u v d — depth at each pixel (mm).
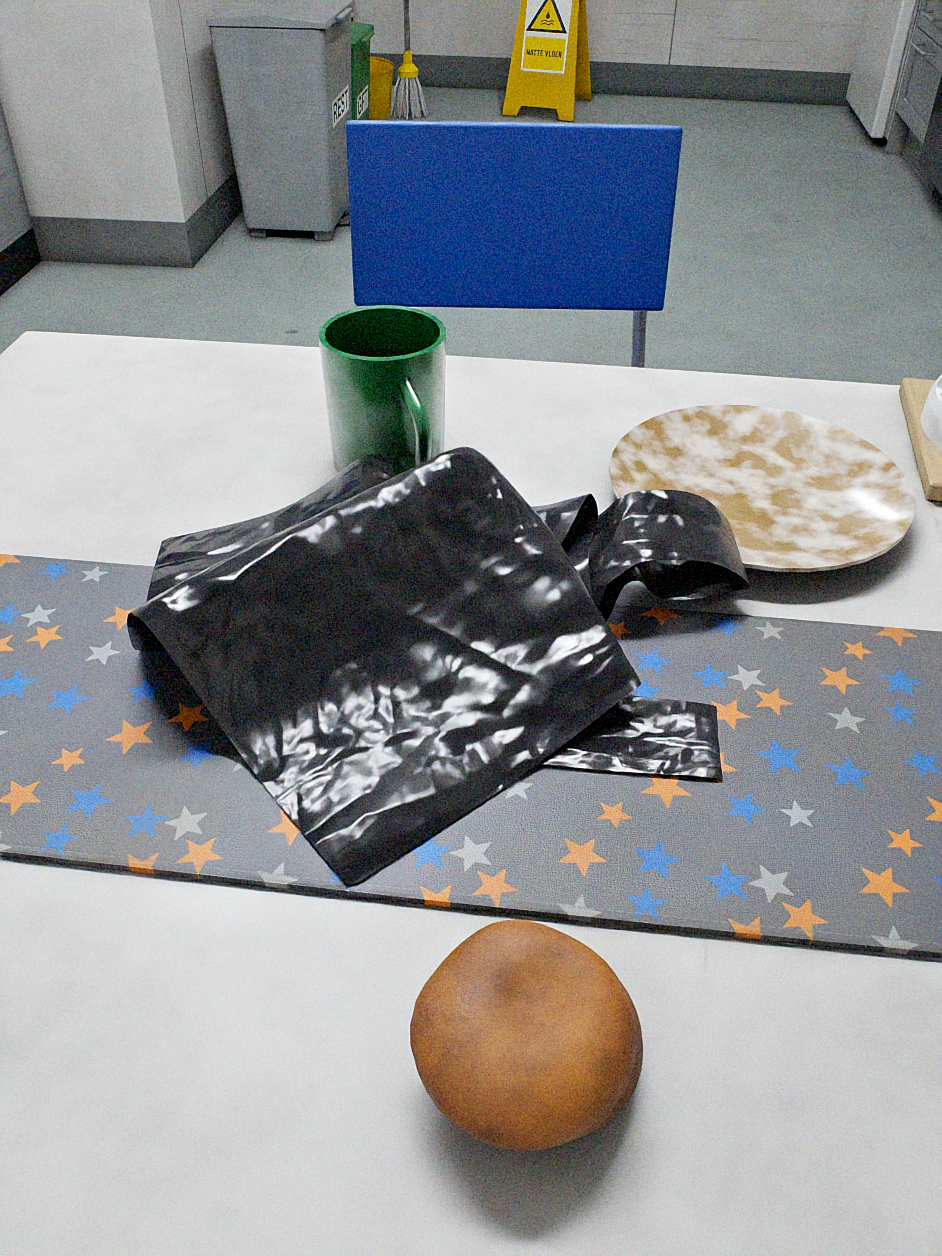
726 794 484
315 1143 364
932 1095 379
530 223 1258
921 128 3448
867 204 3406
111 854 454
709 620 581
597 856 457
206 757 499
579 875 449
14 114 2694
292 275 2881
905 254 3063
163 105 2637
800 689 539
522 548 540
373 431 657
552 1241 341
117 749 502
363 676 514
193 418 759
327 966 418
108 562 624
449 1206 349
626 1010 361
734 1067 387
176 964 418
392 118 4141
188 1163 358
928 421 720
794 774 494
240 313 2683
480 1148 364
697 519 581
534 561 537
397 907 440
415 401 625
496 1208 348
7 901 440
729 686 540
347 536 518
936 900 440
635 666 552
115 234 2880
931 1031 399
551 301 1309
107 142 2715
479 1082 340
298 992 409
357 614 518
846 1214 347
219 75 2788
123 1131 367
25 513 663
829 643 567
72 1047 390
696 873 450
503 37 4387
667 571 600
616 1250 339
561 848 460
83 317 2660
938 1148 364
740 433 729
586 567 563
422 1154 362
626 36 4328
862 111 4019
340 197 3106
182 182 2792
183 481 693
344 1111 373
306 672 509
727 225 3228
